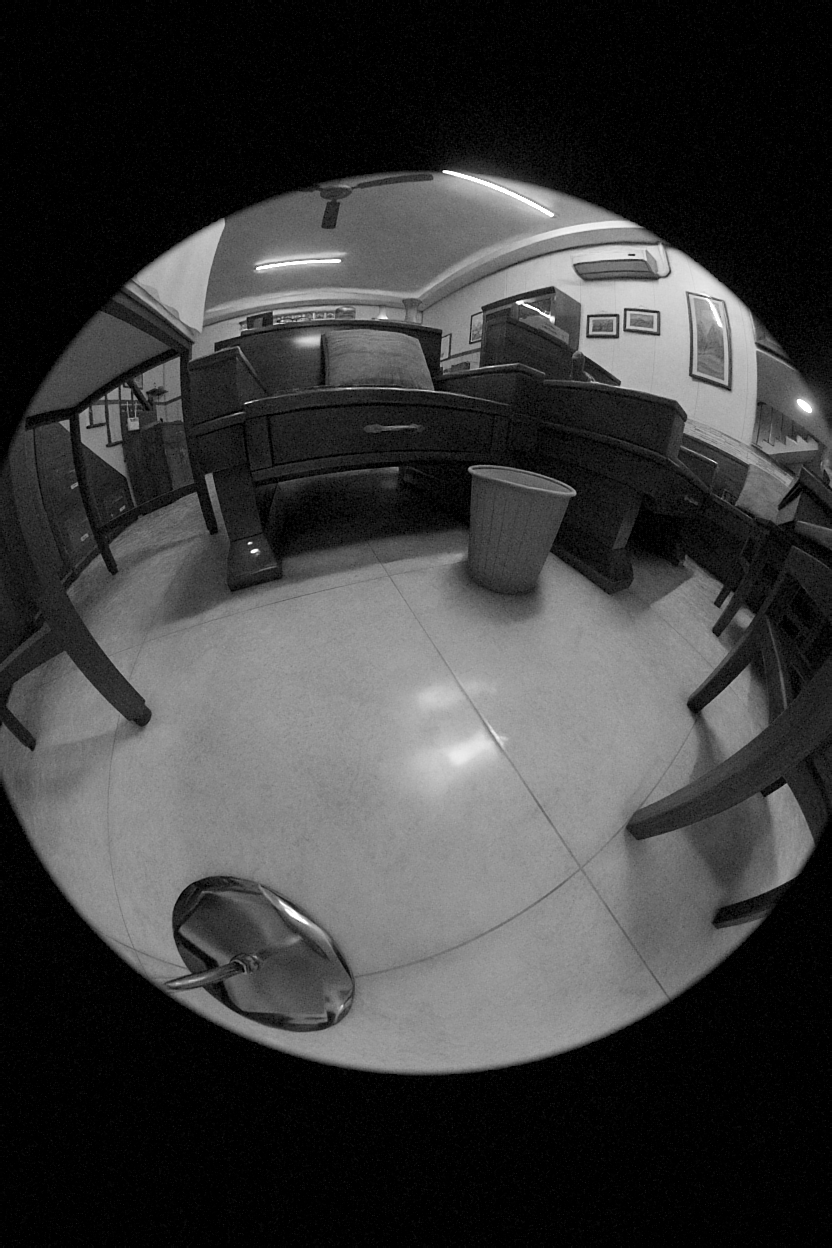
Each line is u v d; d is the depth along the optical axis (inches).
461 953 4.69
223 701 12.44
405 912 6.16
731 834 4.96
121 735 8.80
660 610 21.70
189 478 64.06
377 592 20.81
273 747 11.01
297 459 16.60
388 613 18.96
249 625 17.26
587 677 15.18
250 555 19.94
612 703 13.62
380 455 19.19
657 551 34.94
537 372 17.38
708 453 31.03
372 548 26.56
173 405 84.73
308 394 13.44
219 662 14.48
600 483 20.56
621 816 8.51
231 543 19.30
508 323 19.23
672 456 13.67
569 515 25.49
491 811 9.52
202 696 12.41
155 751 9.05
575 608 20.69
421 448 20.10
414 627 18.00
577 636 18.07
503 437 22.00
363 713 13.00
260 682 13.77
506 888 6.86
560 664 15.99
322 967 3.54
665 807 6.32
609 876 6.37
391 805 9.66
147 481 45.67
